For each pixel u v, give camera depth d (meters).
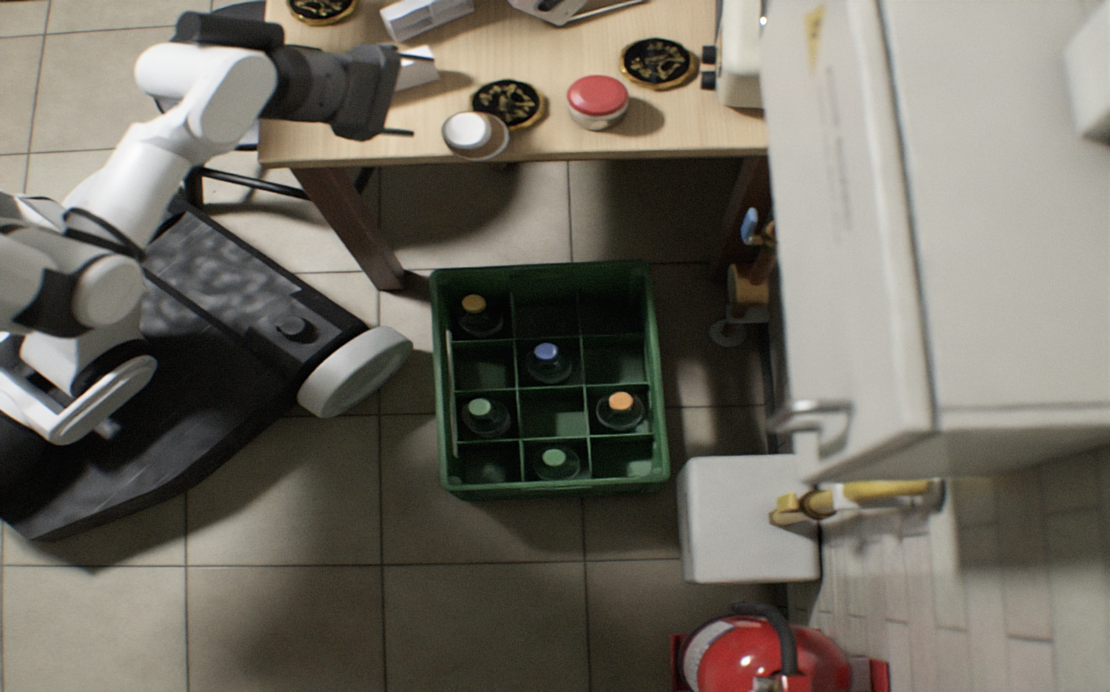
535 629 2.064
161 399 1.991
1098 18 0.599
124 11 2.357
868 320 0.672
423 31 1.512
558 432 2.134
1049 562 0.808
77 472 1.963
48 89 2.317
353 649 2.057
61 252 1.074
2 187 2.268
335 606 2.076
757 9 1.370
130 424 1.981
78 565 2.094
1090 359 0.612
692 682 1.427
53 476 1.941
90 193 1.120
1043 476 0.818
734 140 1.474
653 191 2.251
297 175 1.576
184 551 2.100
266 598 2.079
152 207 1.131
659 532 2.102
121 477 1.960
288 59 1.187
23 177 2.272
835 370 0.769
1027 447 0.698
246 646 2.059
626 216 2.240
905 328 0.617
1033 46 0.655
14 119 2.302
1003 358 0.613
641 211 2.242
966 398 0.608
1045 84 0.649
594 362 2.163
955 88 0.649
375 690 2.040
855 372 0.711
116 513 2.016
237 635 2.064
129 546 2.102
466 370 2.161
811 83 0.793
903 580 1.209
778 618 1.272
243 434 2.038
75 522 1.953
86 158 2.280
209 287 2.014
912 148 0.640
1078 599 0.755
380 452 2.140
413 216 2.243
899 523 1.222
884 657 1.292
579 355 2.166
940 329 0.617
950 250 0.627
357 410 2.158
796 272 0.894
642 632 2.061
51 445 1.954
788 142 0.895
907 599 1.193
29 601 2.079
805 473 0.891
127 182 1.118
